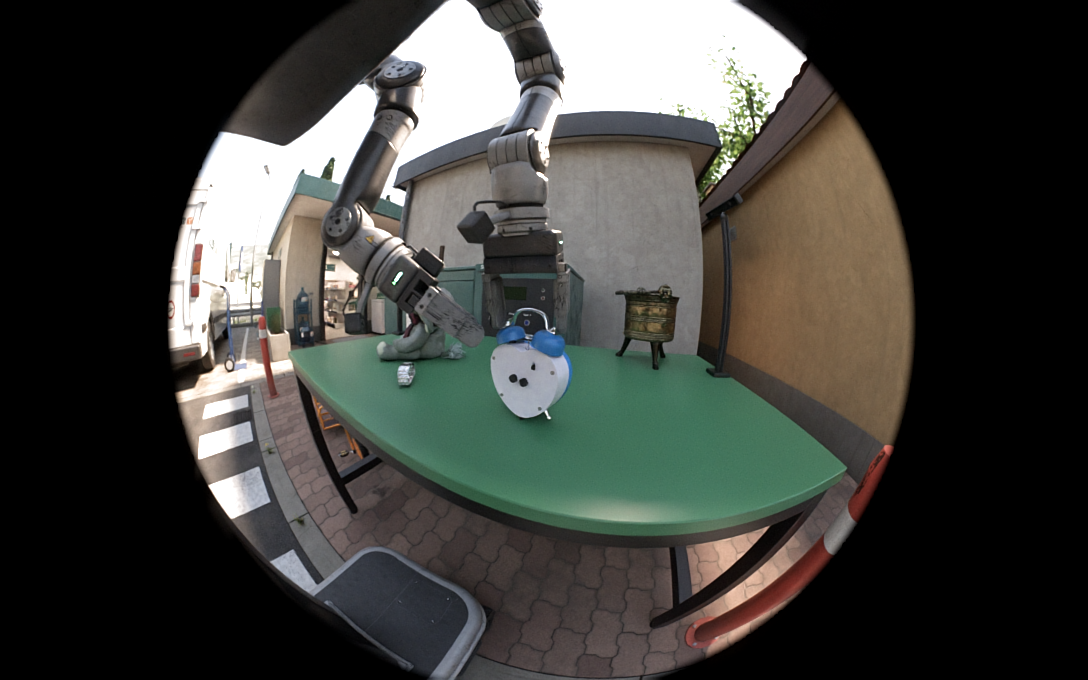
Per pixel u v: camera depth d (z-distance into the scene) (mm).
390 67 123
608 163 1703
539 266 253
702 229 3588
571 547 569
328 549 228
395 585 181
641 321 610
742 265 2244
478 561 470
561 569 462
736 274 2433
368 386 345
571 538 156
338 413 257
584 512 146
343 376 359
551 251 242
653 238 1669
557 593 352
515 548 559
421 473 193
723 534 106
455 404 343
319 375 327
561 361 293
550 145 1843
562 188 1859
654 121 1346
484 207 2112
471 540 568
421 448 214
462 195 2185
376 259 197
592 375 536
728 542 371
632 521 129
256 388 866
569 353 762
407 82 152
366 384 351
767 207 1448
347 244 184
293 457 557
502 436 268
